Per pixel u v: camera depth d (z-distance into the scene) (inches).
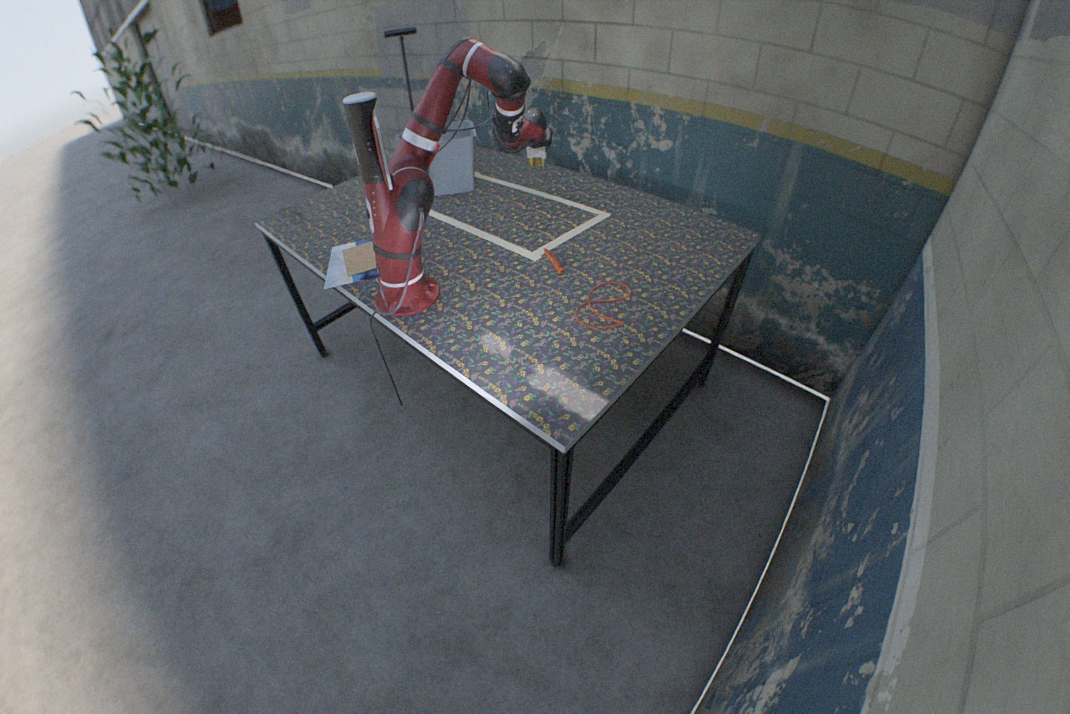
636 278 53.30
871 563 28.78
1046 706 7.67
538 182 75.98
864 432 48.84
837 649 25.65
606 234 61.46
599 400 39.44
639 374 43.02
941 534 21.27
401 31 70.33
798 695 26.38
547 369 42.35
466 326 47.19
